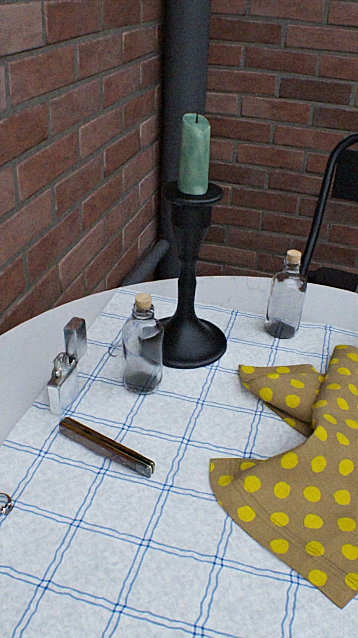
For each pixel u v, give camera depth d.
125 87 1.180
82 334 0.526
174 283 0.739
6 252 0.850
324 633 0.350
